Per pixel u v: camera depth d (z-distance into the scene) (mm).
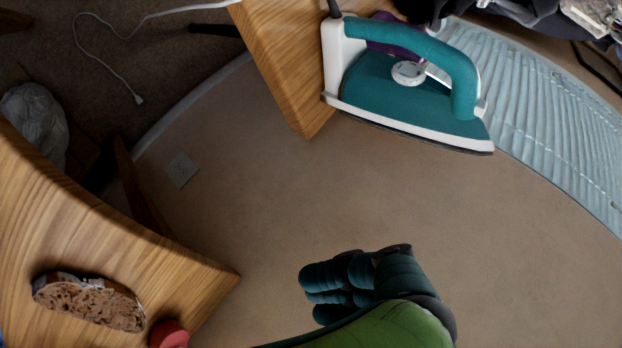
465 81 208
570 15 456
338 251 443
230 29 519
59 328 94
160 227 380
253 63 875
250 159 594
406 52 340
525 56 772
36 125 227
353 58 310
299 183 537
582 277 292
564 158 510
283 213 501
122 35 469
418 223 451
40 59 243
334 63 301
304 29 257
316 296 94
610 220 355
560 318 267
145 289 208
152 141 708
